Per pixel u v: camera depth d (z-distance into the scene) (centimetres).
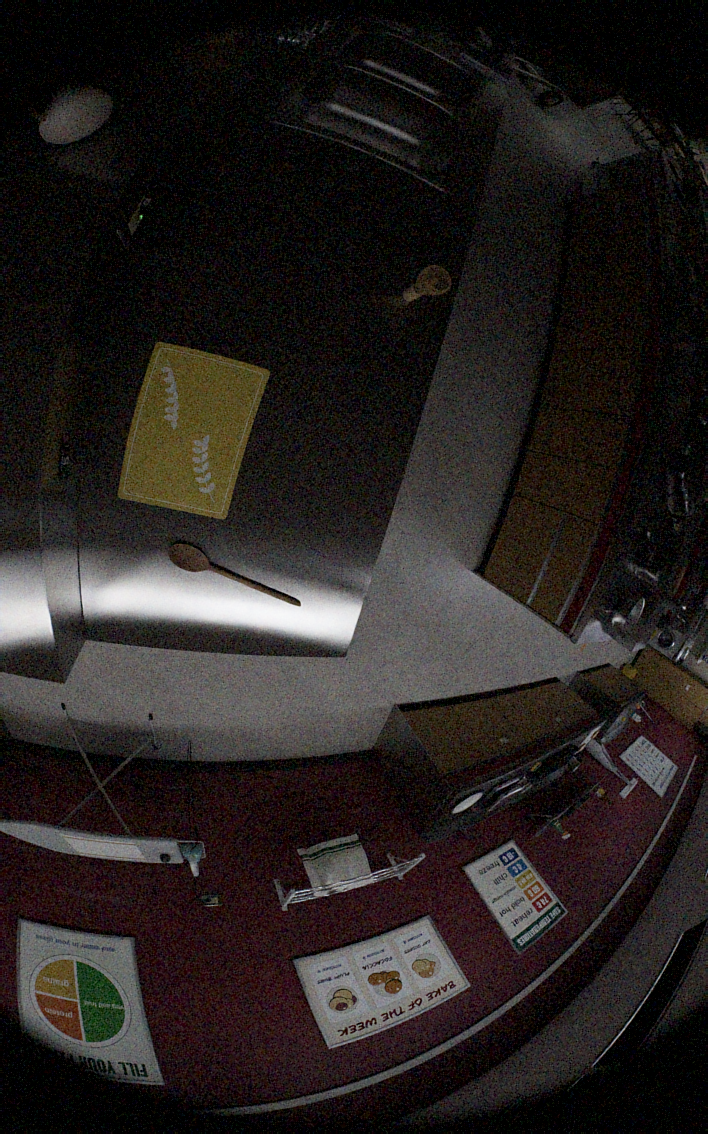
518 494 181.9
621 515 120.3
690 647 434.2
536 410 173.5
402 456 65.2
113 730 167.9
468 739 221.5
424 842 181.9
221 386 47.6
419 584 201.9
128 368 40.4
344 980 81.4
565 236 122.1
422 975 85.8
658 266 70.8
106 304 31.4
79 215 15.9
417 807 196.8
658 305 80.9
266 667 188.2
